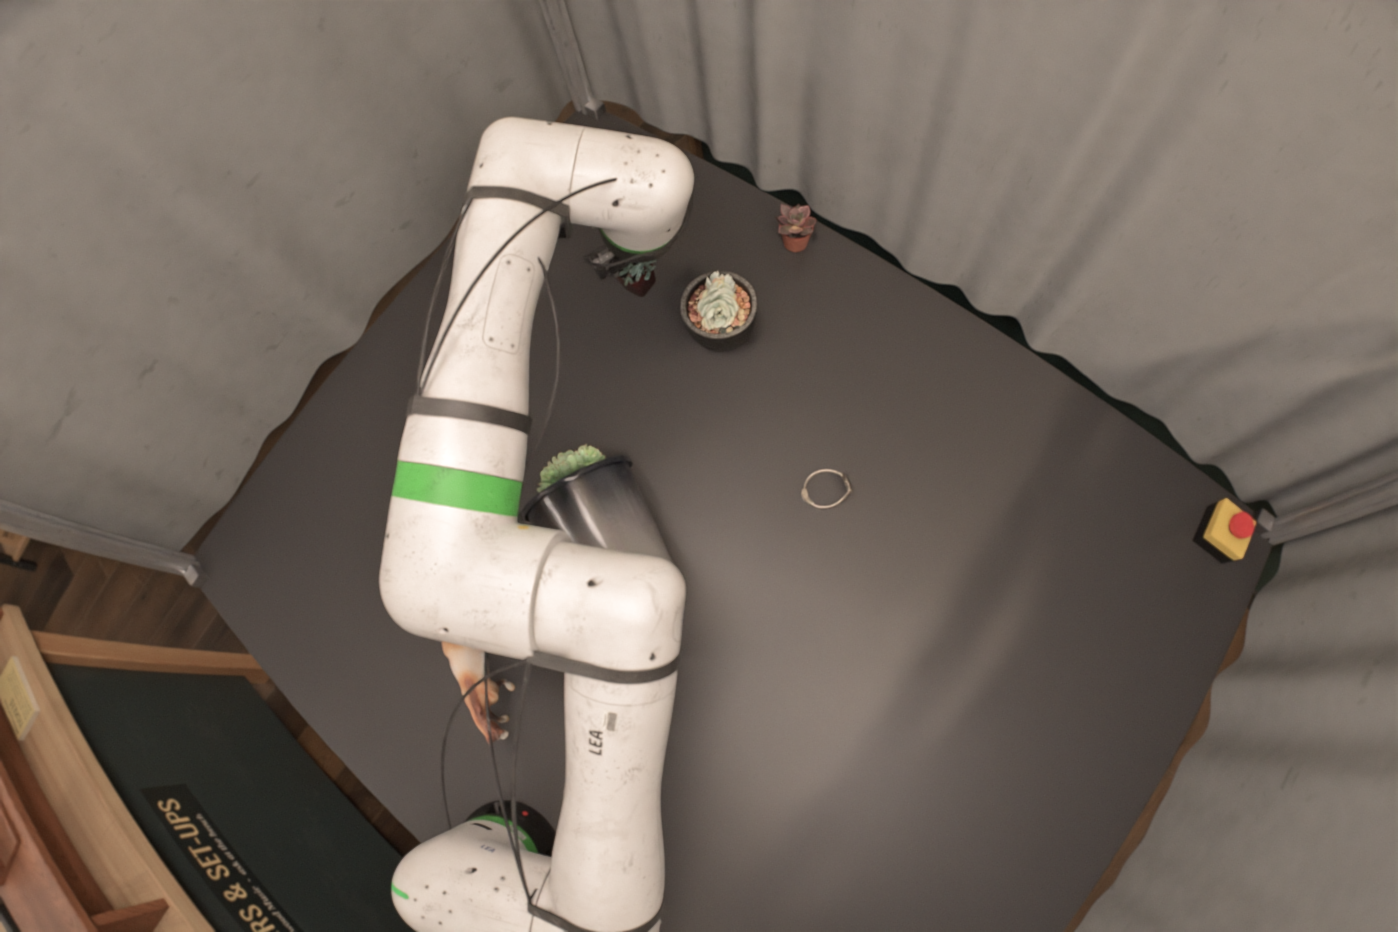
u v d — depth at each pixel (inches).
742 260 44.61
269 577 40.84
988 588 36.67
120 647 47.59
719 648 37.16
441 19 36.26
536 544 23.40
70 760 32.34
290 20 28.20
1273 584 33.61
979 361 40.91
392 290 81.78
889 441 39.90
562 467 36.11
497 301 25.10
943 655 35.80
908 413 40.32
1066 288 34.80
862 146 36.87
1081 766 32.92
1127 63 21.58
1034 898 30.87
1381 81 14.25
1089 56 22.86
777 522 39.06
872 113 34.19
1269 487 33.47
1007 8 23.22
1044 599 36.10
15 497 27.92
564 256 46.05
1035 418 39.44
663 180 26.19
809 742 35.09
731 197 46.30
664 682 23.33
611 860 23.59
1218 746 29.99
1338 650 24.94
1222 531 33.97
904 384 40.91
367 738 37.08
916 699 35.22
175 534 40.73
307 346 43.28
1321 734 22.79
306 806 52.43
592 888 23.61
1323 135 17.71
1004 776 33.32
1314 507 30.90
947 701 34.99
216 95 27.49
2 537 68.55
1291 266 23.14
